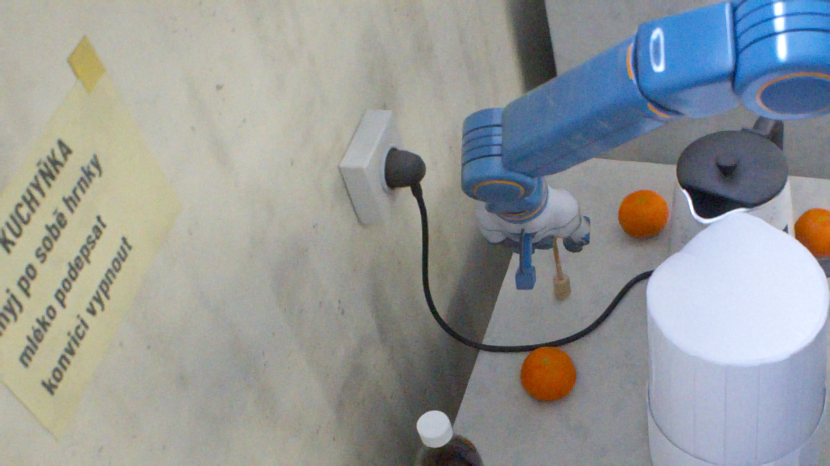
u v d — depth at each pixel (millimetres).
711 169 1131
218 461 916
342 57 1025
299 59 946
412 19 1168
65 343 700
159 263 793
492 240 1138
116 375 762
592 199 1441
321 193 1028
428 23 1213
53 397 696
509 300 1367
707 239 1037
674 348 975
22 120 631
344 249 1094
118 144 722
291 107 947
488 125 968
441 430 1014
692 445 1075
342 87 1035
